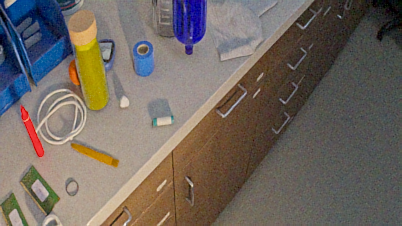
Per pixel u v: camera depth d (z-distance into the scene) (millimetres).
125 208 796
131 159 746
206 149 1037
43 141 758
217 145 1093
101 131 780
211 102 856
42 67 840
